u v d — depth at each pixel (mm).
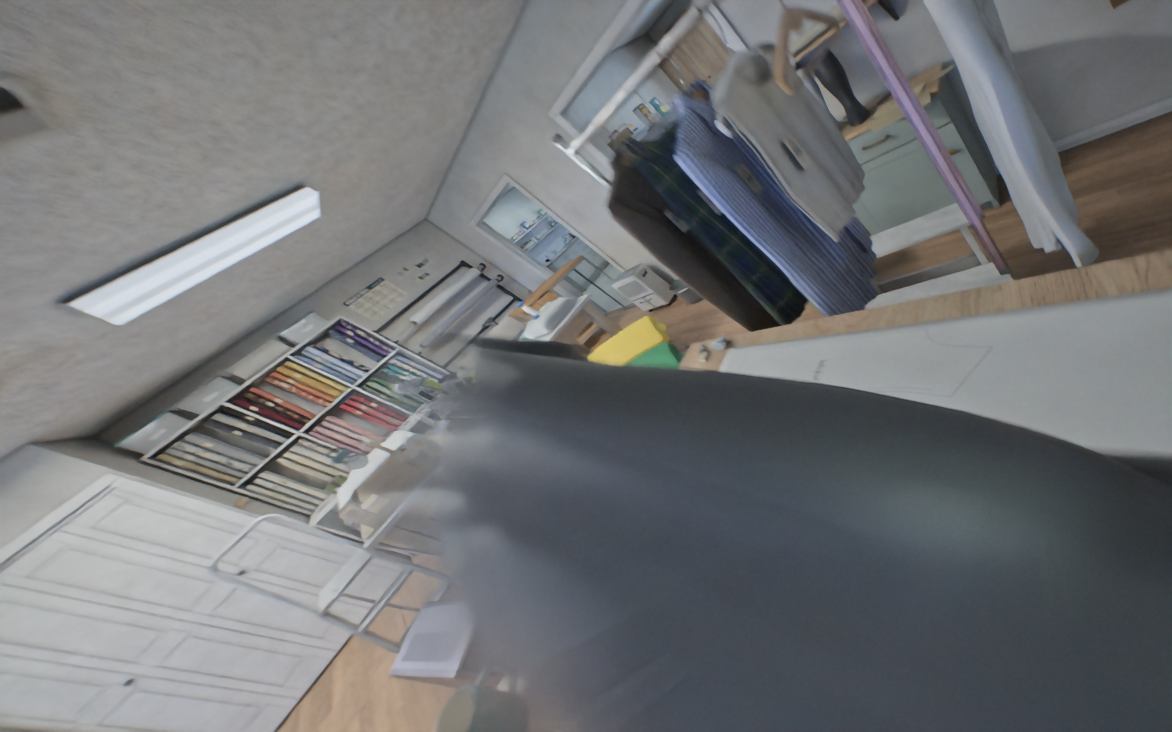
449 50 1976
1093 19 1454
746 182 719
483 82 2578
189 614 2397
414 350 3859
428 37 1767
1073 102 1665
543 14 2144
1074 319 454
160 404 2986
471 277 4352
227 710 2401
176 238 1663
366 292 3952
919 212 1931
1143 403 360
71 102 964
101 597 2227
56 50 861
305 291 3518
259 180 1743
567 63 2327
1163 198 1321
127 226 1417
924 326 586
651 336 1463
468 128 3056
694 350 1001
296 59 1344
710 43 4354
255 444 3210
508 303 4774
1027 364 451
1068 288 487
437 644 55
